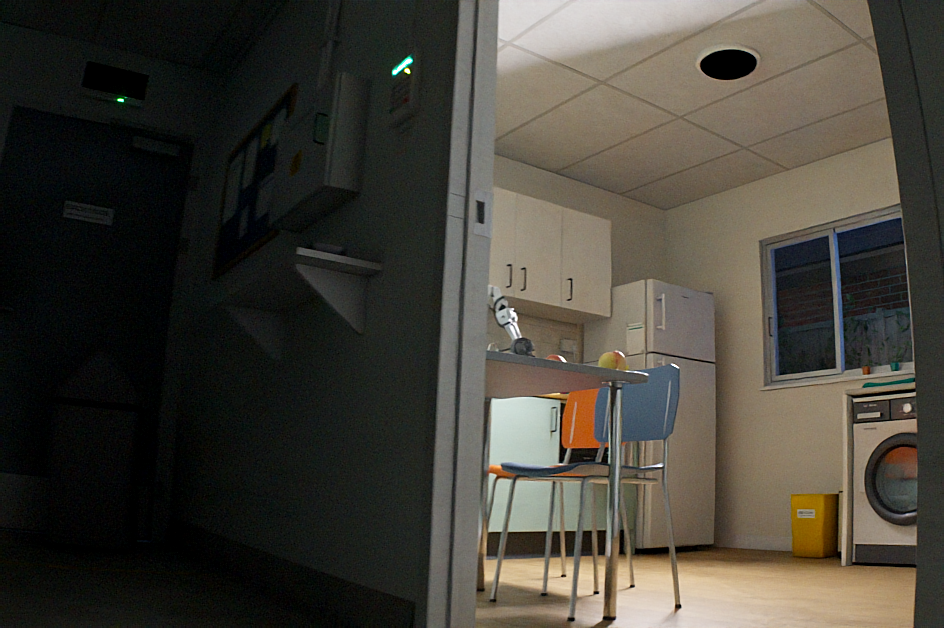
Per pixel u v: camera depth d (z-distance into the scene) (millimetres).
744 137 4517
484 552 2772
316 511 2086
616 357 2359
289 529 2235
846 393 3737
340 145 2125
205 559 2944
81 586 2059
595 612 2327
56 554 2638
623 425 2754
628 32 3508
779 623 2061
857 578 3000
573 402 3374
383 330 1897
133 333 3584
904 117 833
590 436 3251
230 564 2667
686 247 5626
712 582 3065
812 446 4498
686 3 3230
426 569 1564
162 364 3645
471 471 1645
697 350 4828
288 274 2019
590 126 4533
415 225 1840
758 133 4445
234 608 2045
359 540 1849
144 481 3508
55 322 3372
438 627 1543
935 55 808
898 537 3356
